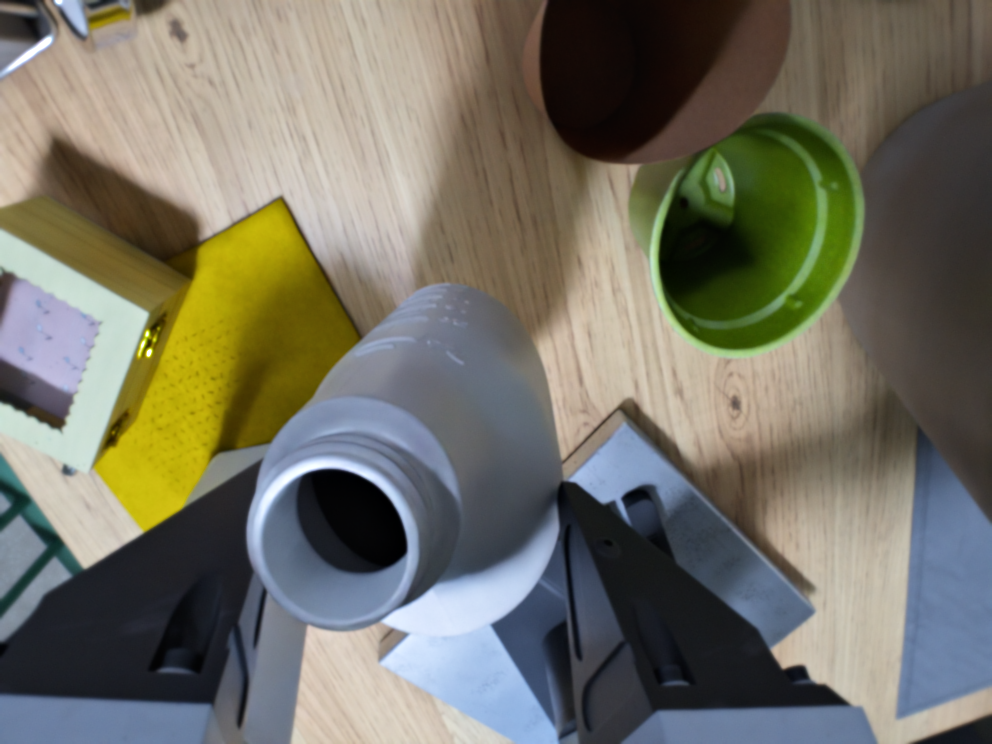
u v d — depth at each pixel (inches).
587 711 4.82
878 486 16.08
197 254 11.61
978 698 20.79
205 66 10.43
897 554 17.25
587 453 14.00
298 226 11.74
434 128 11.29
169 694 3.18
